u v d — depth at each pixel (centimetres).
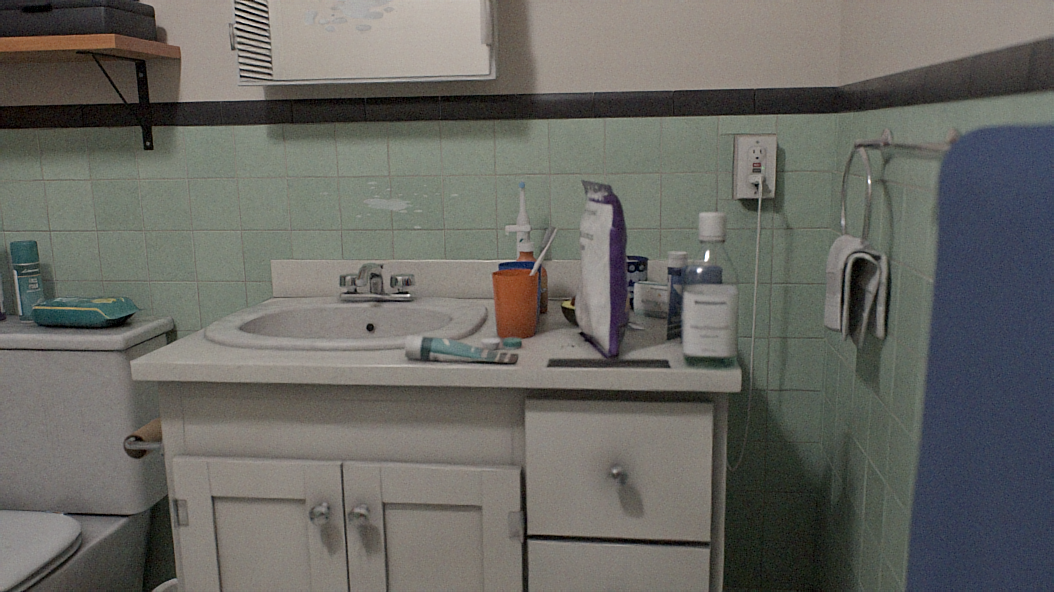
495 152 172.6
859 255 124.1
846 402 152.8
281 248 181.9
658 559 129.2
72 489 176.4
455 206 175.6
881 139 127.0
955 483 72.1
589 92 168.3
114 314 175.1
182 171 181.4
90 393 171.7
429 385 125.7
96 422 172.8
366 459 134.1
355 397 132.3
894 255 124.7
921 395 112.5
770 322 172.3
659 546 129.0
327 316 166.0
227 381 129.5
